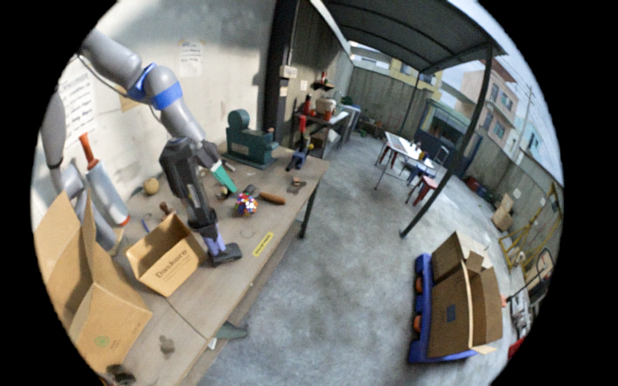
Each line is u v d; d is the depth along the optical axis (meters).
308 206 1.152
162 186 0.574
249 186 0.603
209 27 0.403
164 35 0.249
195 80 0.566
